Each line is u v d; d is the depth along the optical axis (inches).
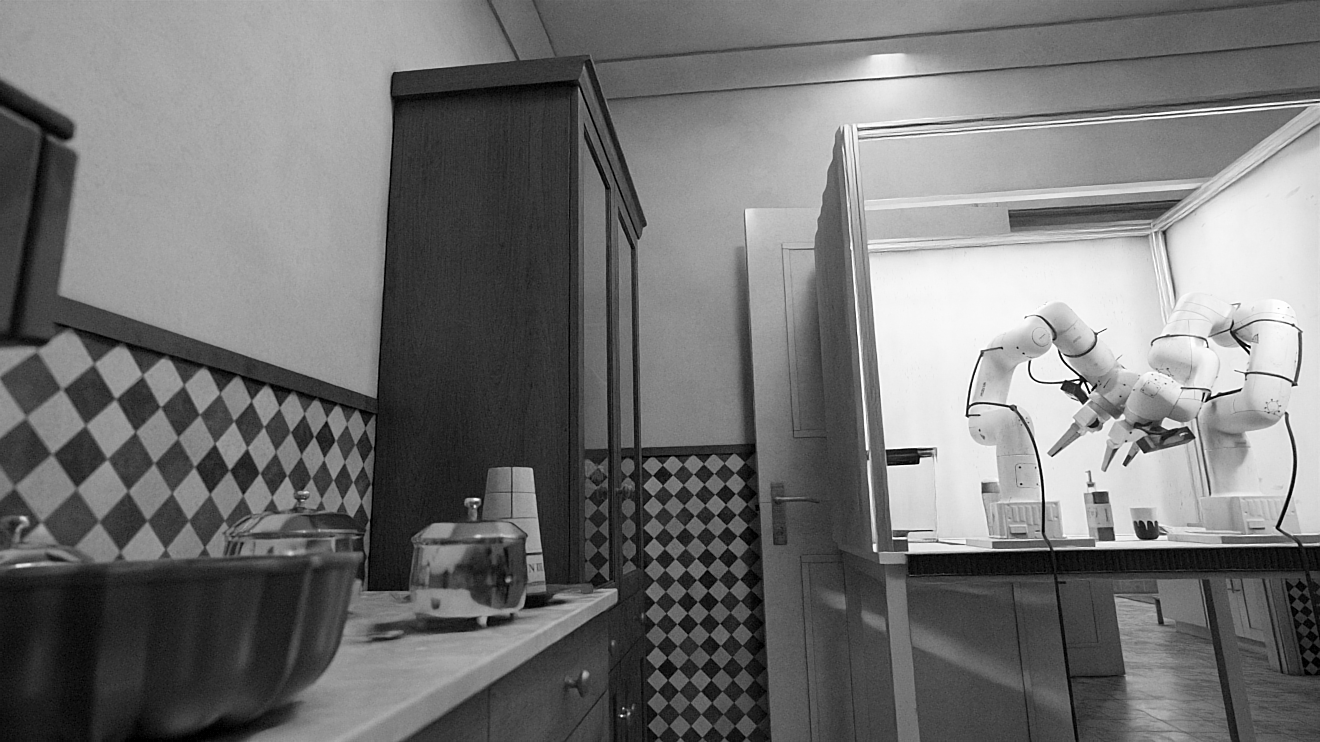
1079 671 175.52
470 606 33.26
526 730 32.39
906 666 58.32
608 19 104.22
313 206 52.30
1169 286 91.06
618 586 72.19
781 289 99.87
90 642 14.76
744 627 98.29
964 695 89.77
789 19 105.14
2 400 29.61
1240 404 59.22
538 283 60.77
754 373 97.33
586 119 67.09
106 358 34.49
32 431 30.77
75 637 14.82
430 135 64.67
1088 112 65.70
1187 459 87.63
